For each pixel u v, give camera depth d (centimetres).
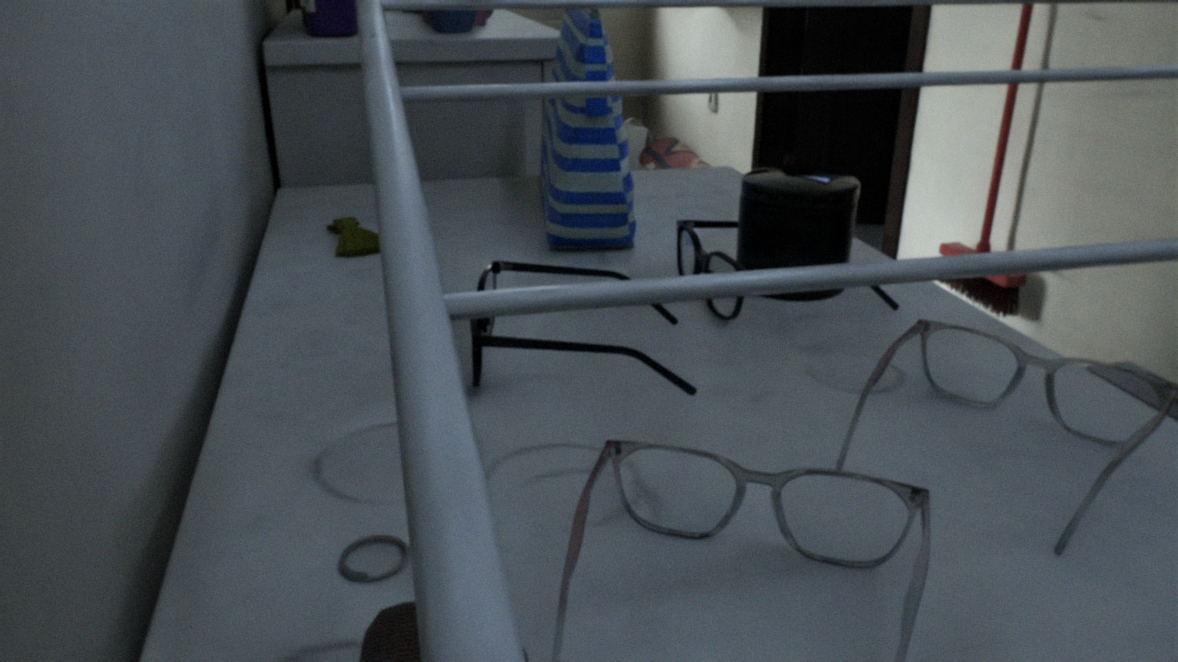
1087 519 44.0
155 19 55.7
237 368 59.5
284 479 47.1
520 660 8.0
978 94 228.5
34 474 30.8
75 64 39.2
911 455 49.5
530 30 122.3
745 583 39.5
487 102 116.1
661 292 14.2
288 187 114.3
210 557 41.0
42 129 34.5
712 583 39.5
